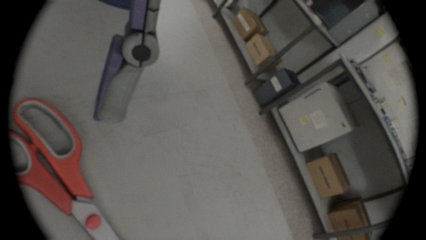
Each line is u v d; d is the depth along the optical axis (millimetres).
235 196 224
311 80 1448
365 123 1723
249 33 2112
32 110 136
